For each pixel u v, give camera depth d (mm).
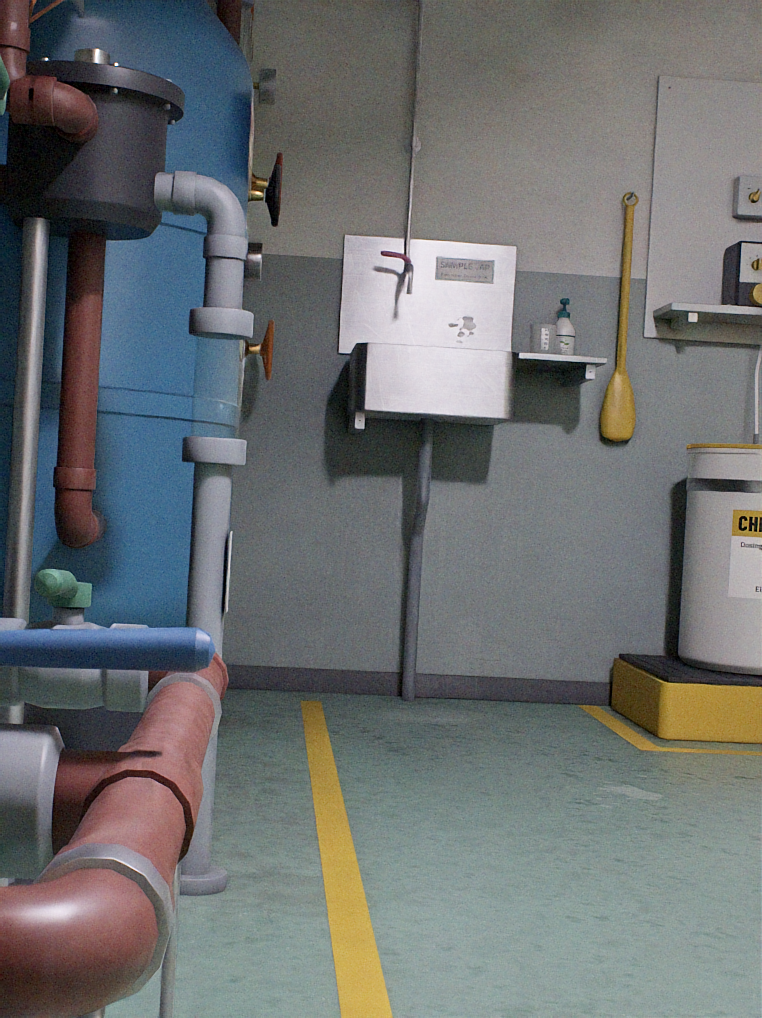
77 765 788
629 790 2841
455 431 4010
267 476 3978
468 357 3668
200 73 2331
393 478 4001
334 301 3983
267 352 3695
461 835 2379
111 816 664
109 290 2237
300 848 2232
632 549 4047
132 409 2263
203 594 1957
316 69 3971
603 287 4032
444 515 4011
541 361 3726
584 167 4024
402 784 2775
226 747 3065
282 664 3987
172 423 2322
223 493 1962
